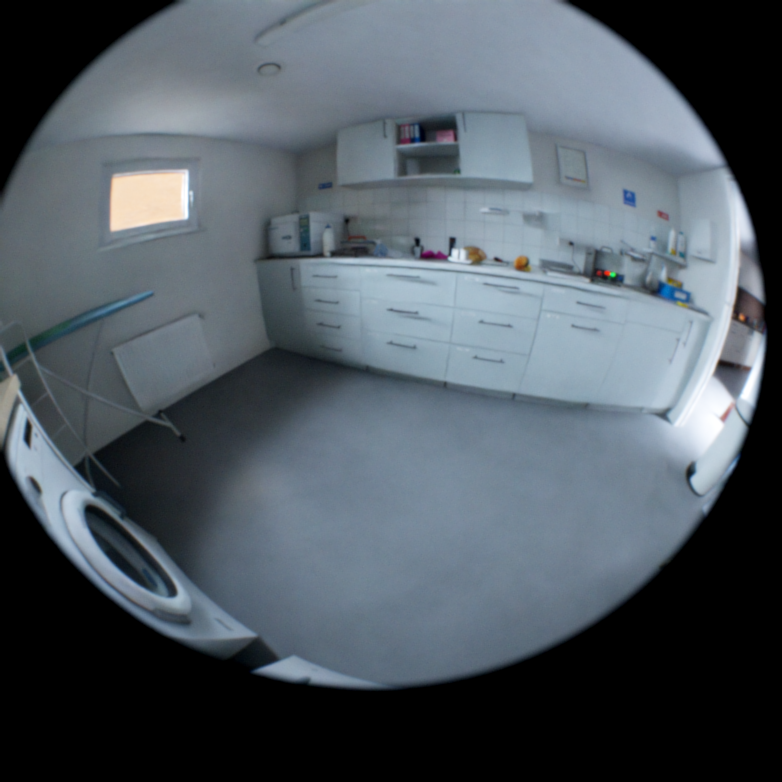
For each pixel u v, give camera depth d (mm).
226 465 967
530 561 417
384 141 1400
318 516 764
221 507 716
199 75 439
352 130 1448
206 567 388
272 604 312
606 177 986
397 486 928
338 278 1656
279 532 659
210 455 1008
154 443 968
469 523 687
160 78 313
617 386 999
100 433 764
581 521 492
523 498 740
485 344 1369
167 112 620
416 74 725
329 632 223
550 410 1277
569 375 1165
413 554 581
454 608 305
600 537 353
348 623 273
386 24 339
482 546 562
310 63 601
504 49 367
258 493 841
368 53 554
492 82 669
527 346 1250
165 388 1246
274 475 961
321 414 1431
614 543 272
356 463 1071
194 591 223
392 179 1518
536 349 1229
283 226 1759
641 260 1051
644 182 781
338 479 971
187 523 567
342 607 346
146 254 1083
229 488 833
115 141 545
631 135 511
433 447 1151
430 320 1476
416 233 1889
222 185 1461
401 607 344
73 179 404
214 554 467
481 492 833
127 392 1023
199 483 811
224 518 663
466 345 1433
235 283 1825
